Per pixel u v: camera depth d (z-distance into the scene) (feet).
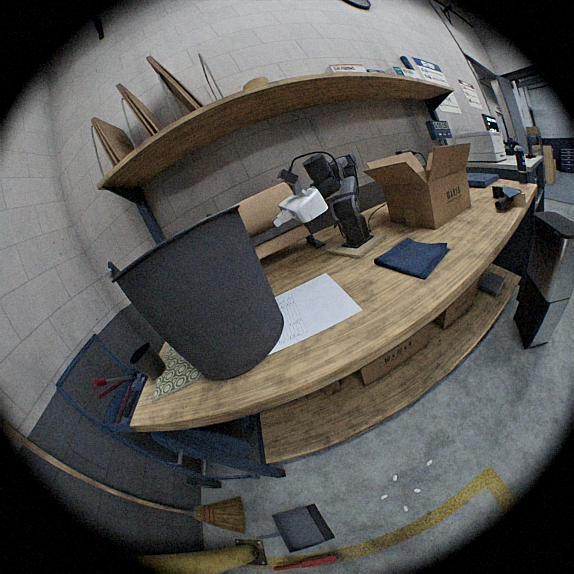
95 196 2.049
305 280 1.793
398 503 0.890
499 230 0.954
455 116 2.557
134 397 1.456
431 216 1.481
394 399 2.072
